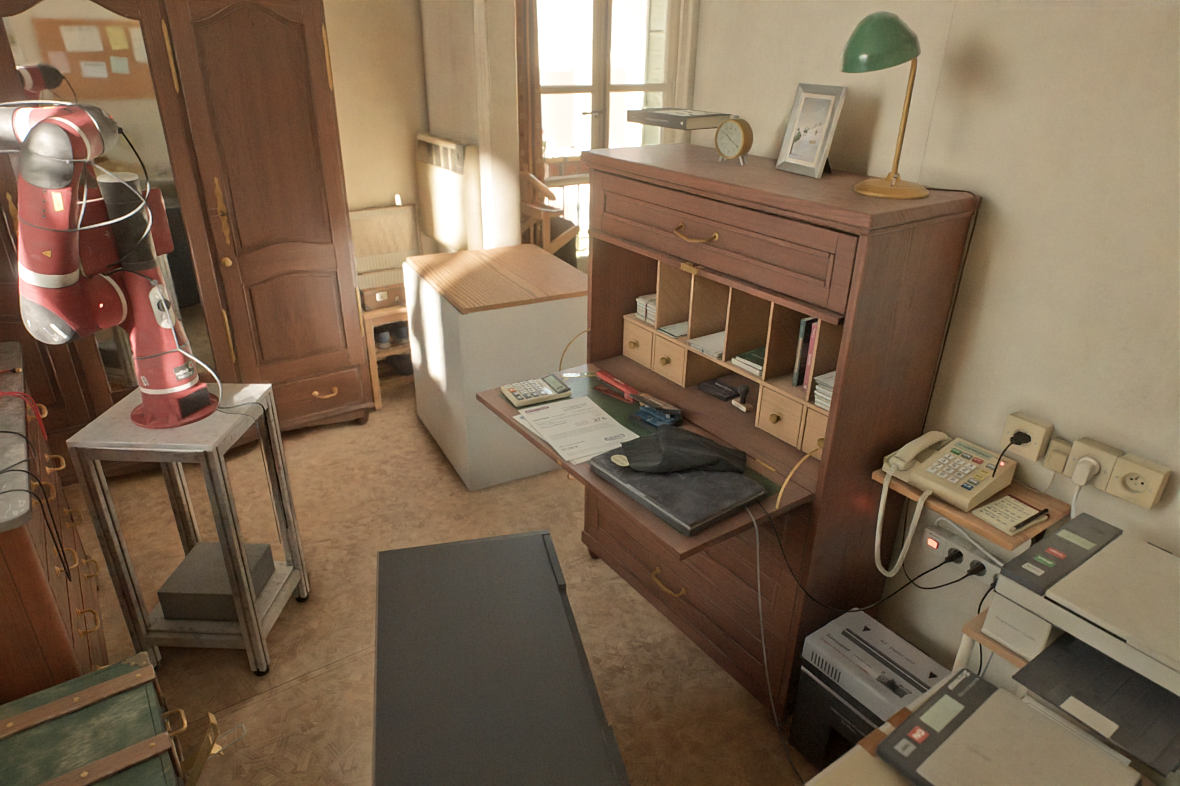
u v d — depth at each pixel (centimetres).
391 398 382.0
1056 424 159.9
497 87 322.4
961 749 105.5
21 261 158.9
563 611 139.4
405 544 273.6
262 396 209.1
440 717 117.3
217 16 261.1
